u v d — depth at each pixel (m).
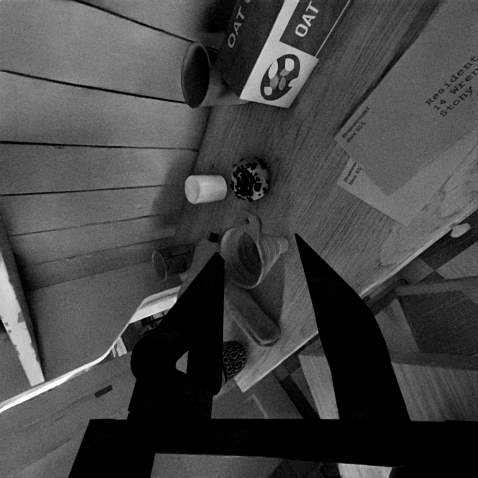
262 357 0.569
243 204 0.517
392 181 0.306
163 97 0.463
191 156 0.595
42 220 0.505
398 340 1.219
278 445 0.083
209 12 0.410
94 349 0.582
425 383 0.484
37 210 0.486
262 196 0.467
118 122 0.451
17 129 0.382
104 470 0.104
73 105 0.398
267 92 0.348
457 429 0.071
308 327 0.453
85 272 0.677
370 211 0.335
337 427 0.082
